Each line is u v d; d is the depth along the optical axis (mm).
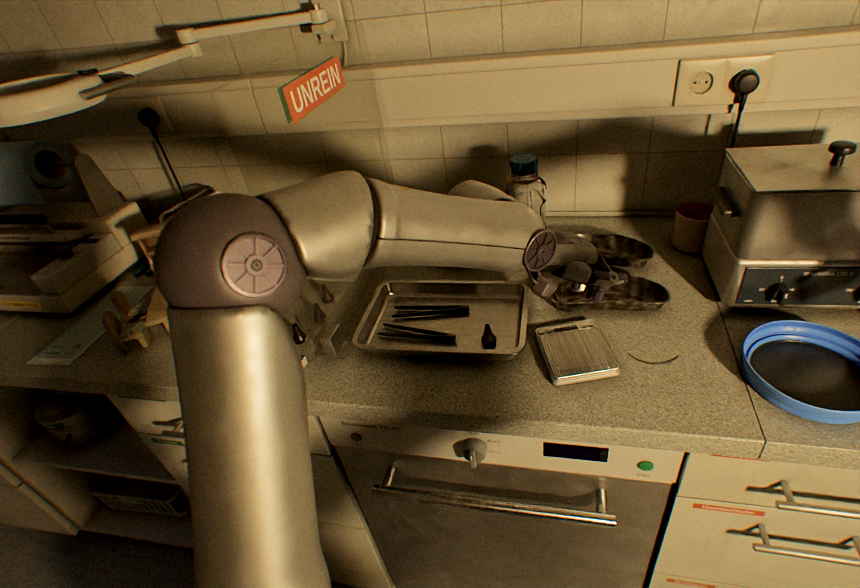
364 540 1109
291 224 320
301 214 326
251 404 307
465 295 942
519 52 950
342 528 1093
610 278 666
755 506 748
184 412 313
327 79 791
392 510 1008
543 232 474
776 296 763
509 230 456
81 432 1291
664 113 923
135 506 1548
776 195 686
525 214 476
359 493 992
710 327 804
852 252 719
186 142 1240
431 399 749
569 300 898
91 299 1096
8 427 1299
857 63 813
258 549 316
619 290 898
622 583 1006
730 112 899
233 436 305
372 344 863
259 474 313
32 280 1069
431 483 910
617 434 676
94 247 1078
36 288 1038
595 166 1068
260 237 298
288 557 328
